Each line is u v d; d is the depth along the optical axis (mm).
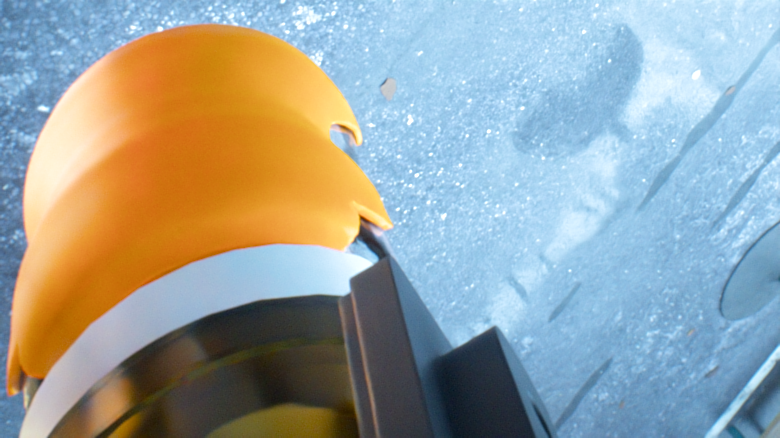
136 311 129
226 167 153
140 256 141
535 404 108
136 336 125
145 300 130
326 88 228
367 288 108
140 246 141
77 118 201
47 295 143
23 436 131
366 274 111
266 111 179
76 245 146
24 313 147
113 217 147
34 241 162
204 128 166
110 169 161
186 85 191
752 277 3315
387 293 106
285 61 223
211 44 218
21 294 155
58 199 164
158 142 163
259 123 170
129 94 194
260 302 126
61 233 153
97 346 128
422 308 115
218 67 202
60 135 203
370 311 105
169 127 167
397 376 96
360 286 109
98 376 123
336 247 151
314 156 165
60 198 164
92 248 143
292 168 156
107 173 160
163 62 207
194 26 239
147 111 179
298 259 136
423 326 110
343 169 169
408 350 98
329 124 211
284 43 245
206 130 165
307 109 203
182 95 184
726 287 3266
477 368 103
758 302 3474
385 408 93
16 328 148
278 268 133
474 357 105
